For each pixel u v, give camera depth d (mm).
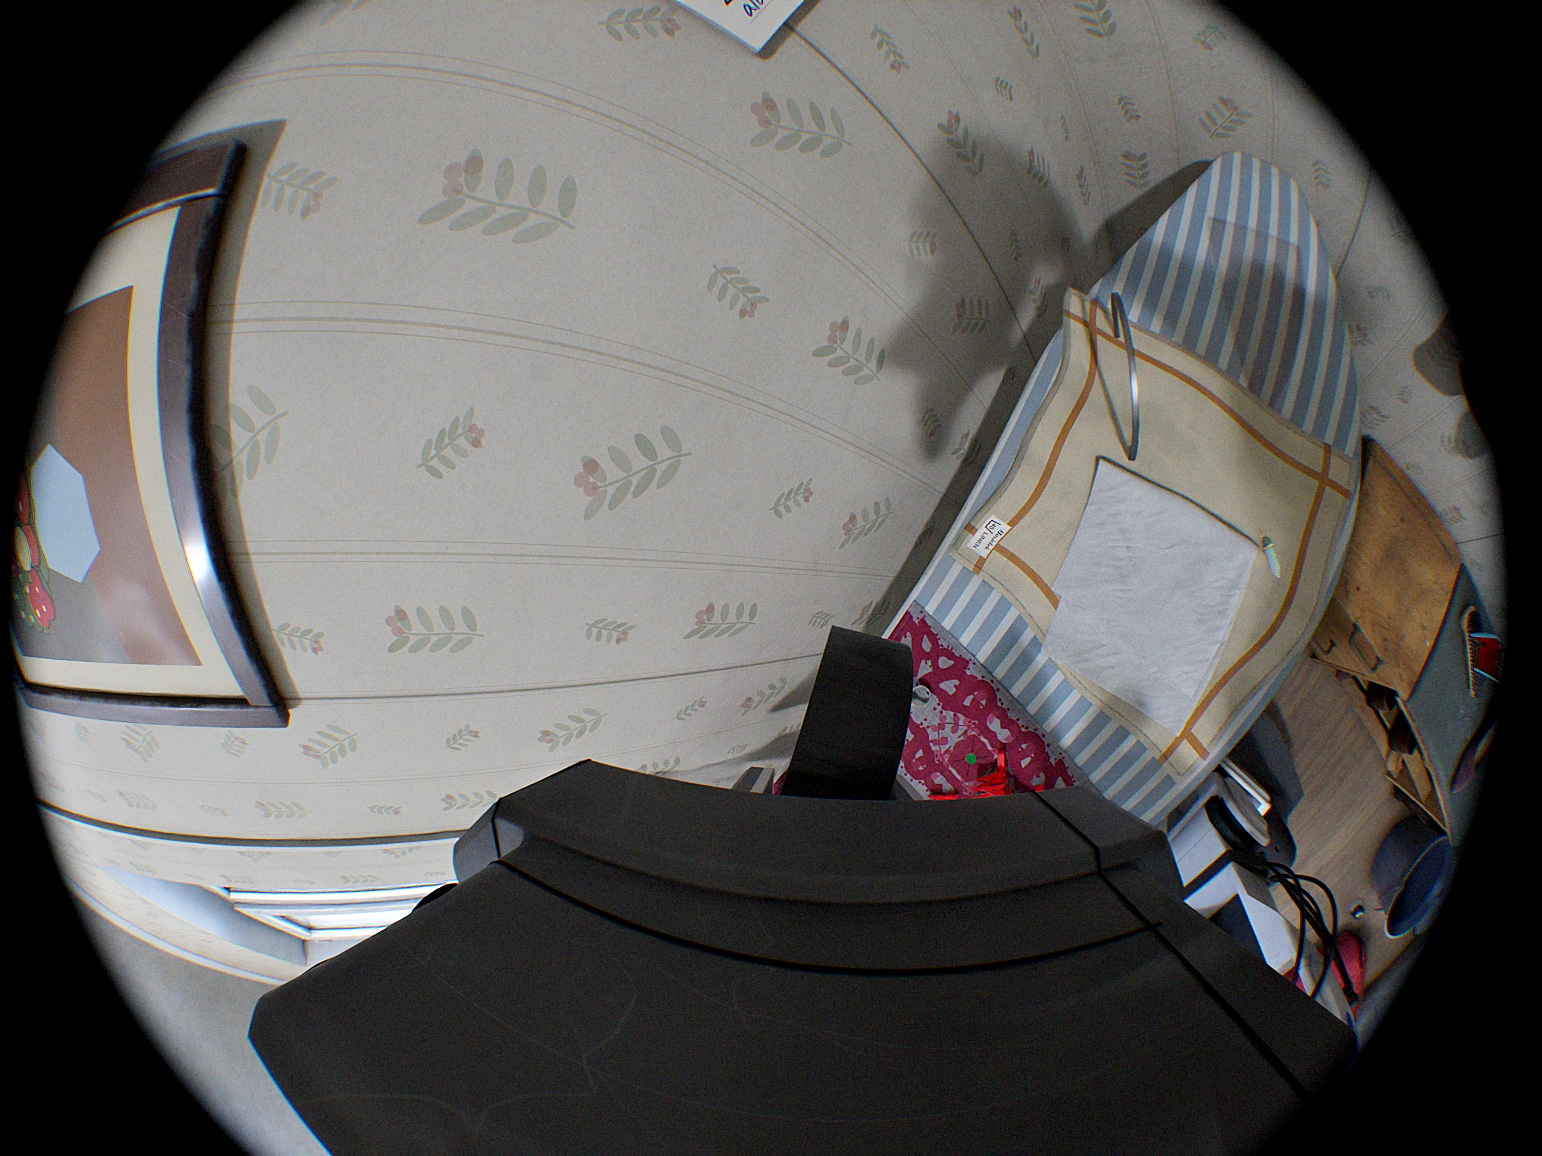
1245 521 130
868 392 299
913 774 376
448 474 164
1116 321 177
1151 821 178
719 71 74
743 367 230
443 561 191
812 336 238
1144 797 190
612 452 222
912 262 224
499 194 85
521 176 84
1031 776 278
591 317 160
